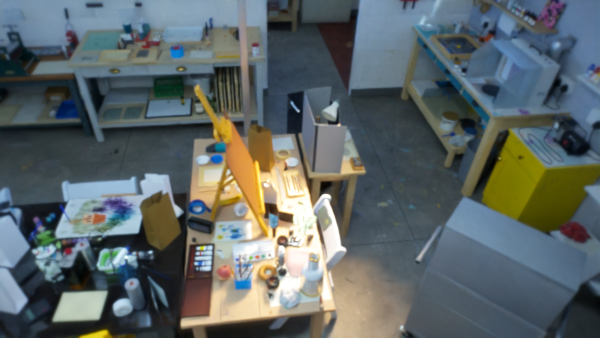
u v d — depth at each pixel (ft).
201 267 7.340
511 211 11.007
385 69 16.141
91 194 8.945
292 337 8.992
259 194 7.749
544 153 9.944
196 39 13.418
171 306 6.736
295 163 9.689
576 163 9.718
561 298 6.163
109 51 12.630
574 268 6.242
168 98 14.865
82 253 6.862
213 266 7.438
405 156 13.927
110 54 12.510
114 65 12.272
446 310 7.845
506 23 12.508
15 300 6.557
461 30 14.146
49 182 12.413
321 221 8.646
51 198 11.914
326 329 9.157
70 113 14.036
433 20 15.115
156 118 13.886
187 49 13.047
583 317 9.586
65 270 6.565
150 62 12.307
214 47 13.076
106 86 15.026
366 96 16.824
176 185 12.494
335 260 7.828
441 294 7.711
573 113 10.799
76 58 12.338
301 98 11.331
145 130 14.564
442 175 13.246
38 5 13.261
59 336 6.297
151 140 14.139
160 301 6.797
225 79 15.054
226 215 8.397
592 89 10.169
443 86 15.971
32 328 6.378
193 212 8.327
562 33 10.997
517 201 10.739
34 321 6.453
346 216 10.636
